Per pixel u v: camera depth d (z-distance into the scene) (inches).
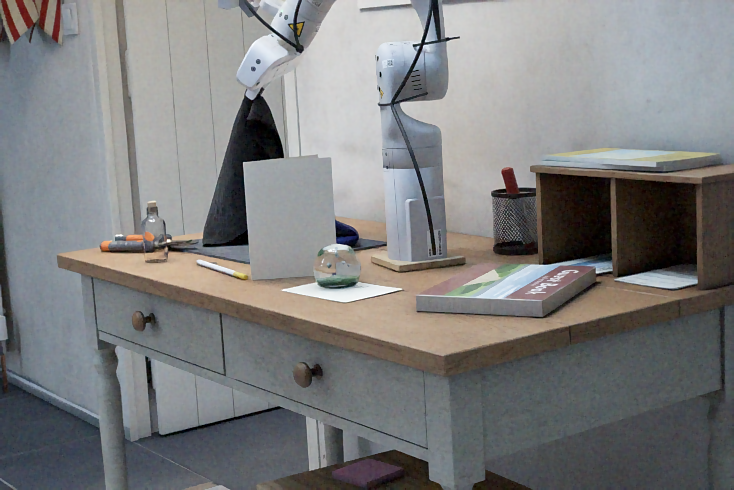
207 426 146.21
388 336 58.82
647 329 64.48
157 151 139.03
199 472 130.38
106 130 136.73
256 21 144.82
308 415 67.26
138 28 136.38
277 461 132.46
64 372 155.52
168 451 137.83
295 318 64.45
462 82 87.52
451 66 88.24
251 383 71.68
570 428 61.85
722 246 65.75
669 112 73.06
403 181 75.22
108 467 90.81
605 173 69.31
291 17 83.46
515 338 57.24
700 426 74.35
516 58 82.81
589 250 76.86
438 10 73.46
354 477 72.62
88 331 89.76
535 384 60.18
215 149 143.26
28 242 159.53
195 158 141.85
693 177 64.43
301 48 84.23
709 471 70.21
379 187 97.08
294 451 135.42
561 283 64.55
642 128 74.87
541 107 81.53
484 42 85.13
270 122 86.69
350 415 63.80
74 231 147.01
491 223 87.03
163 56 138.40
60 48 143.11
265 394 70.71
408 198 75.30
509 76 83.58
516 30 82.46
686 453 75.51
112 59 136.80
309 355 66.21
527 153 83.17
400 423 60.35
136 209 141.38
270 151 87.08
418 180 75.11
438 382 57.36
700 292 64.75
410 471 74.34
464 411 57.38
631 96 75.23
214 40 141.89
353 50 97.43
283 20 83.76
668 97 72.97
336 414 64.85
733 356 68.38
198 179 142.32
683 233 72.10
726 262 66.07
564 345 59.08
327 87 100.98
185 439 141.76
